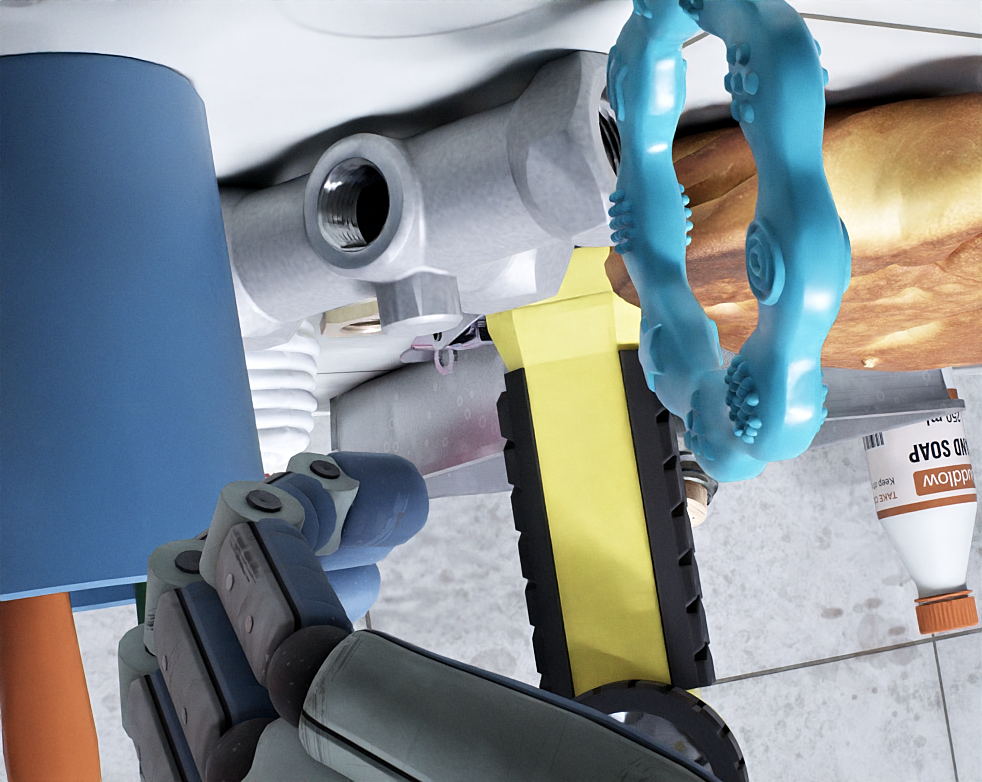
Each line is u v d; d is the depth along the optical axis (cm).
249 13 34.9
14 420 33.5
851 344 53.5
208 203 37.3
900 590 112.8
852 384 81.2
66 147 34.7
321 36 36.8
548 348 58.6
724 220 44.9
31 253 34.1
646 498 57.6
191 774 24.4
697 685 57.3
